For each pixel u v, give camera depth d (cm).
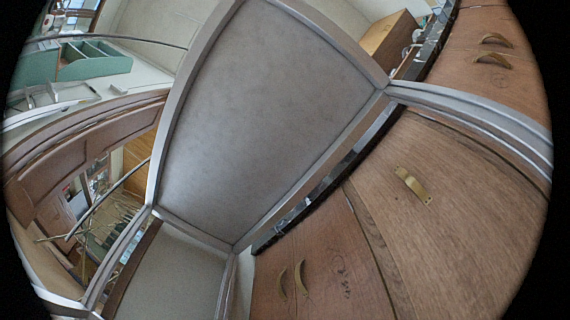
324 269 34.7
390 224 26.9
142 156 274.0
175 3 148.0
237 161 45.6
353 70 33.6
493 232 6.4
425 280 13.5
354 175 45.9
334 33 26.9
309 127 40.7
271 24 29.3
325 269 34.4
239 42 31.3
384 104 33.4
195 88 36.1
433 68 29.7
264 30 30.0
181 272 45.6
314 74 34.6
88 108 57.1
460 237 12.1
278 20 28.8
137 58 164.5
